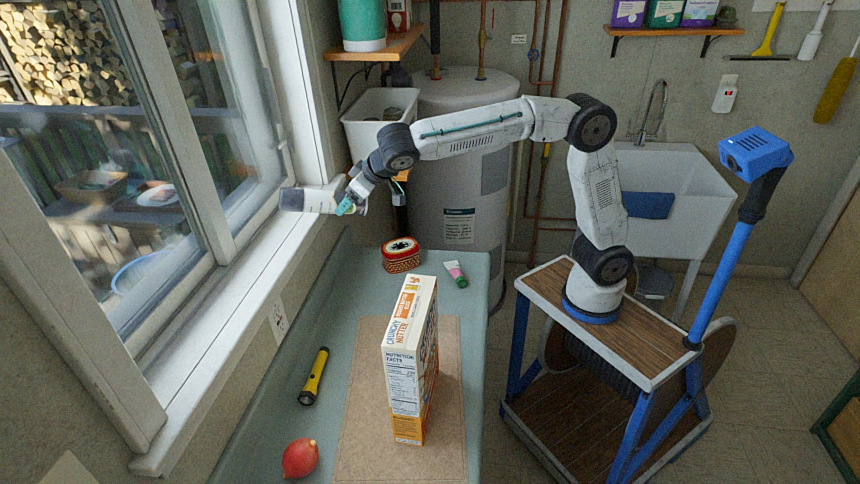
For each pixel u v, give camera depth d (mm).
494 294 2472
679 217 1917
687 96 2184
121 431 604
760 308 2499
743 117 2204
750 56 2009
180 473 743
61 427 525
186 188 880
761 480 1736
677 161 2237
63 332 500
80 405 549
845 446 1725
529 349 2306
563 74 2206
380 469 907
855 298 2199
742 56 2013
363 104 1575
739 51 2044
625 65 2144
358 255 1514
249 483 895
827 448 1821
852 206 2249
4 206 435
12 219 443
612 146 1022
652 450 1515
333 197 1062
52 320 486
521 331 1634
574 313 1328
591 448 1704
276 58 1104
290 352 1099
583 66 2173
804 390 2059
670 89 2177
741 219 1000
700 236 1961
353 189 991
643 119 2207
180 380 740
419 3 2097
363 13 1175
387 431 976
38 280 473
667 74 2141
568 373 1992
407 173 1434
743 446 1850
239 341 817
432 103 1796
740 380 2114
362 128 1371
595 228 1144
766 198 954
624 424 1781
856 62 1952
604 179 1069
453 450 936
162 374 752
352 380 1089
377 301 1323
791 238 2537
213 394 798
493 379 2160
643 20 2027
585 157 1025
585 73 2190
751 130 924
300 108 1171
